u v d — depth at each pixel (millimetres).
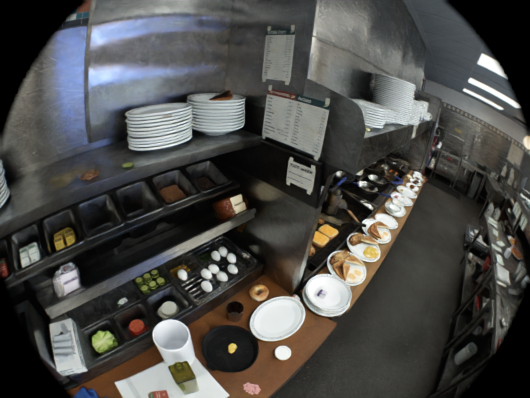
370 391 1360
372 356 1654
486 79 2028
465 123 4964
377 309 2109
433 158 5671
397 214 1952
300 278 1125
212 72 964
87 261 859
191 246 859
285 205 1006
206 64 920
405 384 1361
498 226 2042
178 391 674
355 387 1409
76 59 503
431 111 2632
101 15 474
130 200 889
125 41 608
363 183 2183
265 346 915
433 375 1372
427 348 1647
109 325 795
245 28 846
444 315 1969
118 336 739
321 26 691
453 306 2064
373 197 2030
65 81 513
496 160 4526
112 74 644
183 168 1010
